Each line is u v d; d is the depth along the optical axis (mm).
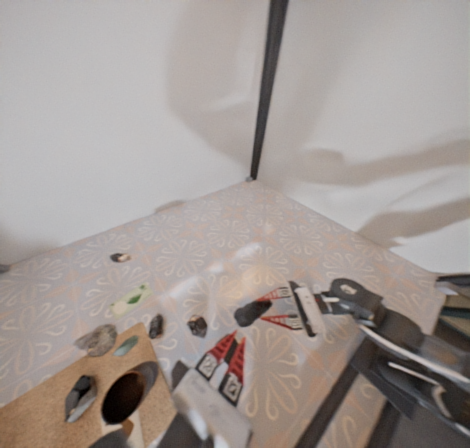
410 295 483
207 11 331
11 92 277
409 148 382
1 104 280
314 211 770
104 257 561
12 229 451
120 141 429
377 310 247
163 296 468
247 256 575
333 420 306
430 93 310
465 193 362
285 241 629
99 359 362
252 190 898
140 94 376
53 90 300
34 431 289
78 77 305
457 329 914
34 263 539
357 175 514
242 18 371
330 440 289
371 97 374
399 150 398
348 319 433
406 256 571
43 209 455
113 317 426
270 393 330
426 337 208
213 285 495
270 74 488
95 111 355
